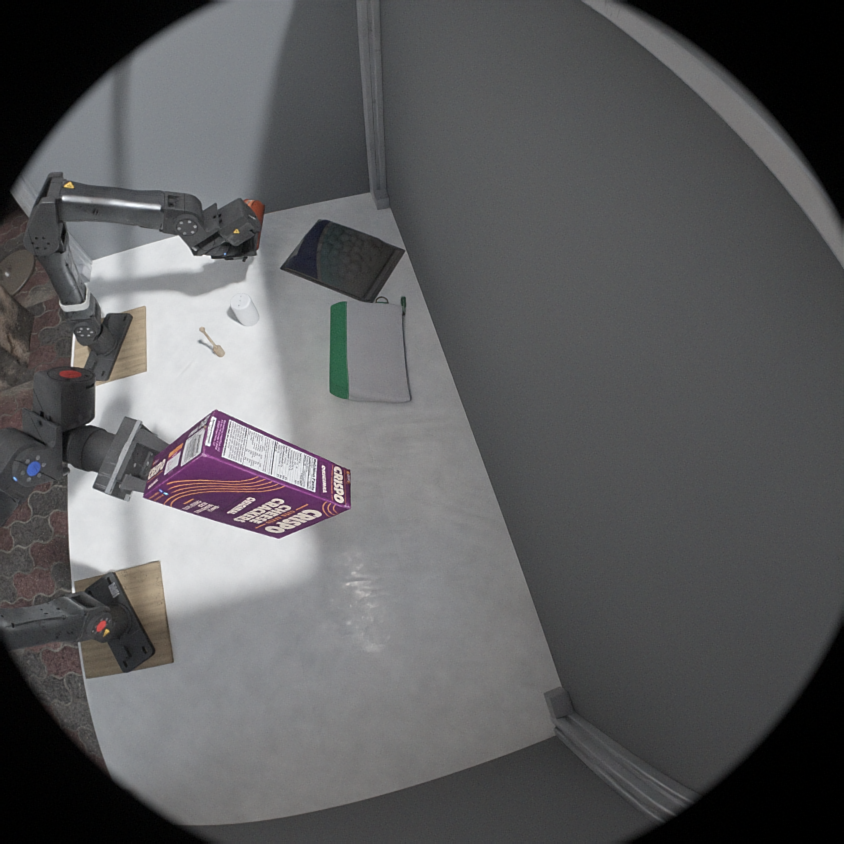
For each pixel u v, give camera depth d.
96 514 0.795
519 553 0.776
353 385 0.855
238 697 0.688
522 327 0.511
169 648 0.704
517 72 0.353
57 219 0.576
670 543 0.331
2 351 1.627
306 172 1.025
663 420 0.307
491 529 0.814
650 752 0.427
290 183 1.040
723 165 0.196
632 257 0.292
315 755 0.659
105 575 0.735
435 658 0.726
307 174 1.031
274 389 0.910
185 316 0.974
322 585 0.766
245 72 0.754
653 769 0.417
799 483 0.202
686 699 0.344
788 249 0.176
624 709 0.478
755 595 0.248
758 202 0.183
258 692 0.693
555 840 0.394
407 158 0.812
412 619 0.750
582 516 0.483
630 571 0.404
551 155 0.349
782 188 0.167
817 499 0.192
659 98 0.219
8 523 1.525
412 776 0.652
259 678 0.702
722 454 0.256
